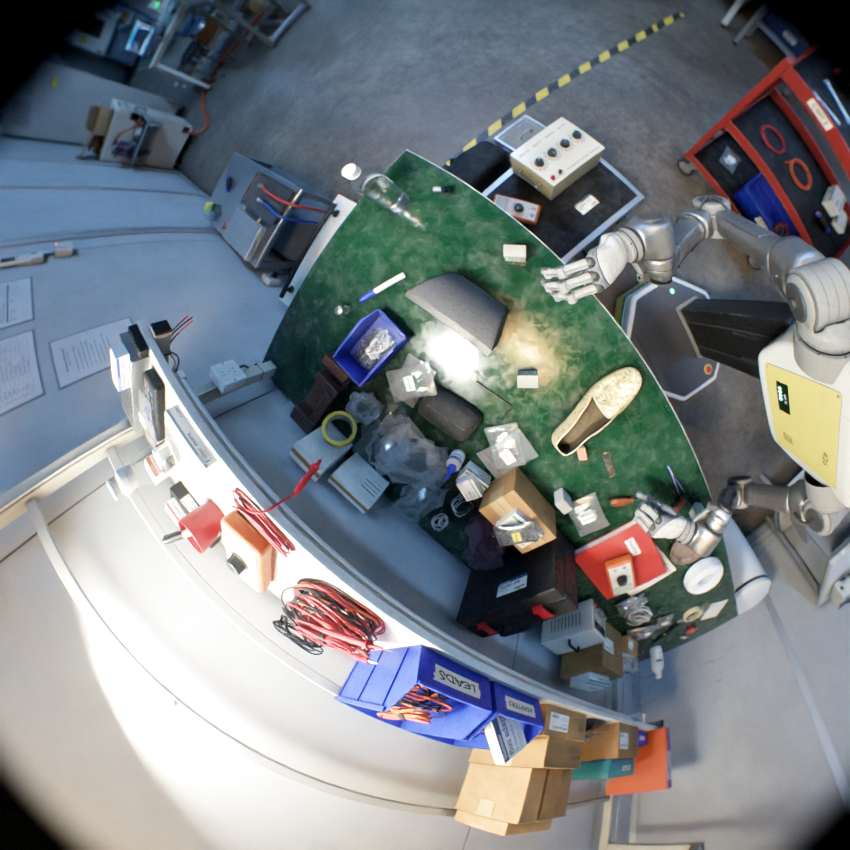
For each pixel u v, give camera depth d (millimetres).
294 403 880
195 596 387
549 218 811
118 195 514
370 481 849
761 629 705
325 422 767
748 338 451
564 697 477
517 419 695
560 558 689
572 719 425
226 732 233
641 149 621
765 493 413
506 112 730
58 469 201
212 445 332
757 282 685
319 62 577
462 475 752
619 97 465
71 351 307
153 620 283
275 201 893
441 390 698
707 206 271
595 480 699
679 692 892
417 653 374
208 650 335
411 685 311
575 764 323
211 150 1033
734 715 450
